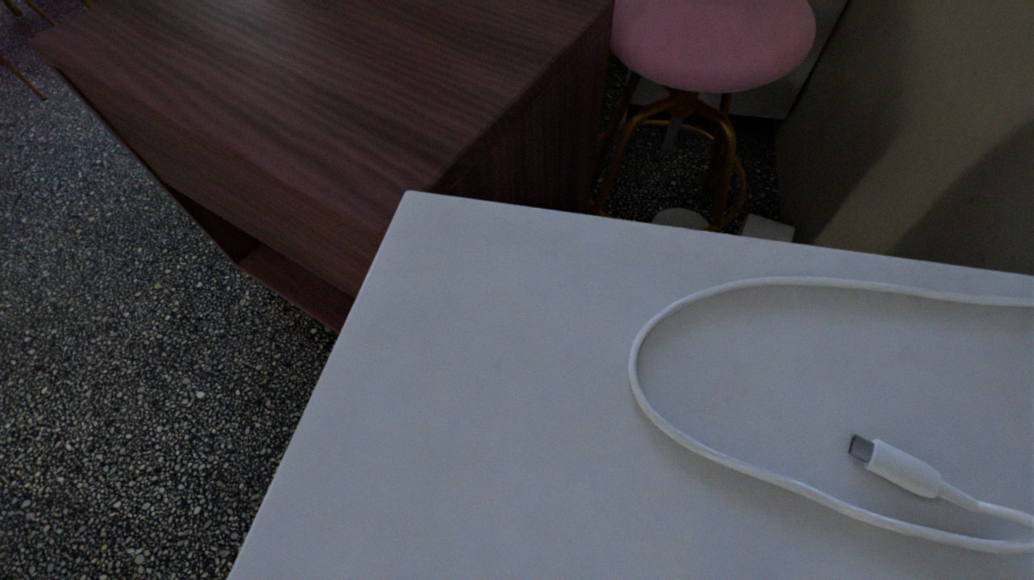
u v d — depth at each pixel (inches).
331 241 21.92
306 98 21.62
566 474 7.03
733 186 49.70
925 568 6.21
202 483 36.54
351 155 19.50
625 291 8.62
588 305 8.51
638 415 7.43
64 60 24.23
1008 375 7.48
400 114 20.71
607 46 26.74
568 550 6.51
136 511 35.70
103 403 40.38
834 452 7.01
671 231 9.28
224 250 40.12
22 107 62.91
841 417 7.27
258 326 43.61
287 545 6.71
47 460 38.05
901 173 29.01
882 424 7.19
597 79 27.71
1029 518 6.05
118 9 26.68
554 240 9.31
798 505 6.67
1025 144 20.62
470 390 7.78
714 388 7.60
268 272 41.13
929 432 7.09
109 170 55.64
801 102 47.03
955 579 6.13
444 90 21.44
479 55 22.72
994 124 22.51
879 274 8.55
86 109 62.00
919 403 7.32
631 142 53.88
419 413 7.62
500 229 9.52
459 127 20.08
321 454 7.36
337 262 23.96
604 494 6.86
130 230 50.55
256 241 42.44
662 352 7.97
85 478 37.16
